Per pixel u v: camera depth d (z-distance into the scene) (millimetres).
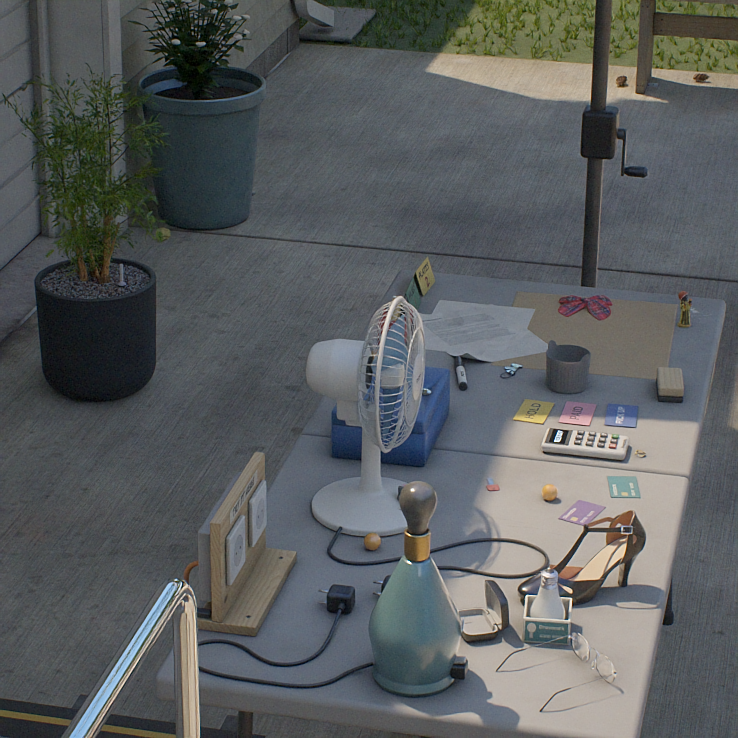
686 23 8853
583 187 7720
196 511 5382
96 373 5882
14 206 6937
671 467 3963
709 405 6000
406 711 3205
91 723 1796
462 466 3958
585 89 8870
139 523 5320
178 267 6944
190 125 7068
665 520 3769
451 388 4279
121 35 7121
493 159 8006
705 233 7289
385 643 3205
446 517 3771
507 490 3870
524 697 3238
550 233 7273
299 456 3989
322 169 7878
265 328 6481
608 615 3465
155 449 5706
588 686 3268
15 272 6888
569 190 7688
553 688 3262
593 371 4362
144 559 5151
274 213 7431
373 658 3336
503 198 7600
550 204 7546
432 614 3192
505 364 4392
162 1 7520
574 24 9821
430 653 3196
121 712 4537
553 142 8205
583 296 4742
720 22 8819
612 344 4493
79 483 5518
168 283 6813
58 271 6019
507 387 4287
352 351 3656
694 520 5364
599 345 4486
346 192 7643
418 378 3668
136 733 4445
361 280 6854
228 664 3316
